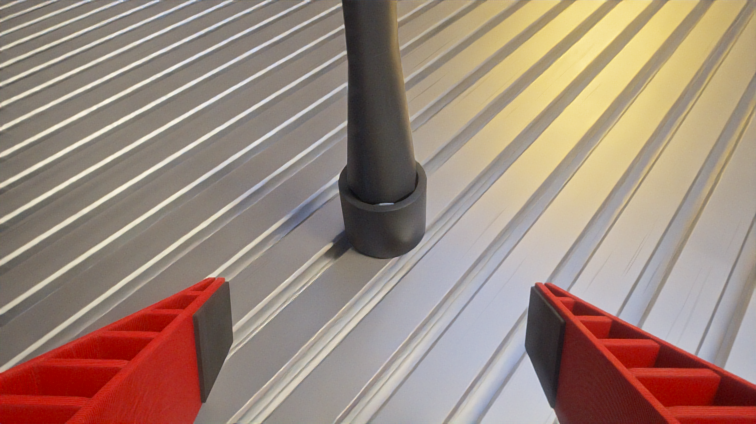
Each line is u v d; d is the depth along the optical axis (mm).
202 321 99
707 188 276
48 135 329
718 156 294
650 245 235
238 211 275
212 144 307
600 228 259
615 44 378
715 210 248
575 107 315
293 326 214
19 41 426
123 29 429
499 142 294
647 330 204
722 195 255
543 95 326
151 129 322
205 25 426
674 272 223
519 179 271
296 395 193
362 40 164
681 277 221
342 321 222
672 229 256
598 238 255
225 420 187
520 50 369
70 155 315
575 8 413
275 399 204
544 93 328
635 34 379
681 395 76
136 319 93
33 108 347
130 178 289
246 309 221
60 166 300
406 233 228
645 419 67
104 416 66
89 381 75
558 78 340
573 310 106
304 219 275
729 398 74
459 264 233
